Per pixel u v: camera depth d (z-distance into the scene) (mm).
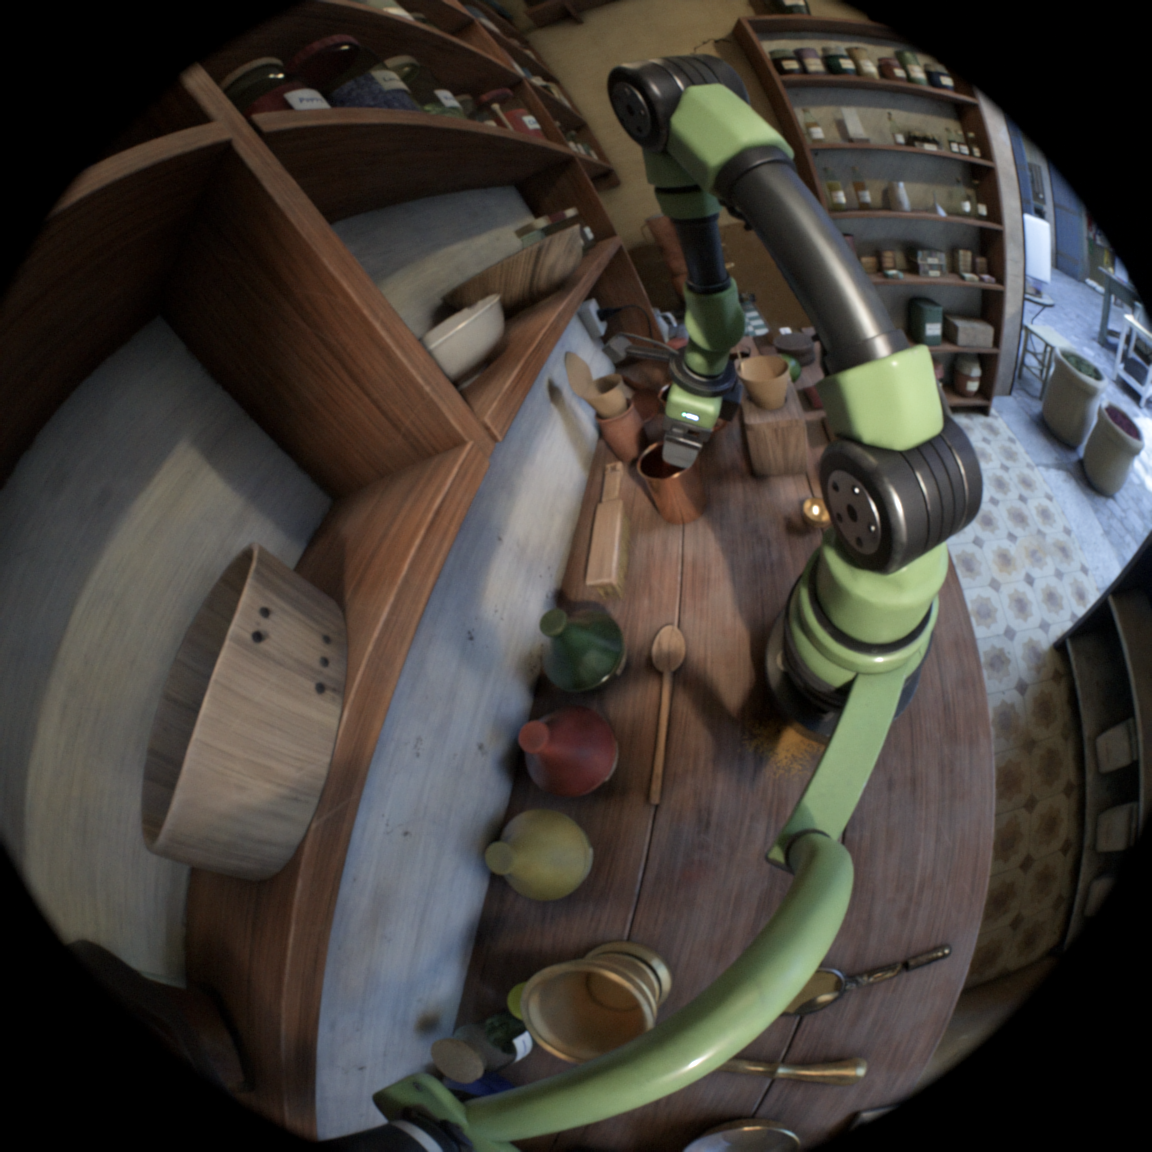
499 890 358
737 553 494
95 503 102
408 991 212
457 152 236
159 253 68
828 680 242
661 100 81
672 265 1094
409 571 158
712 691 407
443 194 381
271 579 121
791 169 89
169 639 150
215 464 185
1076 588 520
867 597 176
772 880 254
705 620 463
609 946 263
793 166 89
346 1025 132
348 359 163
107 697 100
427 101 285
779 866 173
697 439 389
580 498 698
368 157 149
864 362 116
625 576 561
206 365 163
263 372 171
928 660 290
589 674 422
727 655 423
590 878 333
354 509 236
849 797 177
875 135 409
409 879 276
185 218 64
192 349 149
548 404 624
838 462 154
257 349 155
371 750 127
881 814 236
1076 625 417
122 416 113
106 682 102
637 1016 178
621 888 313
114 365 97
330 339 152
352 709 124
